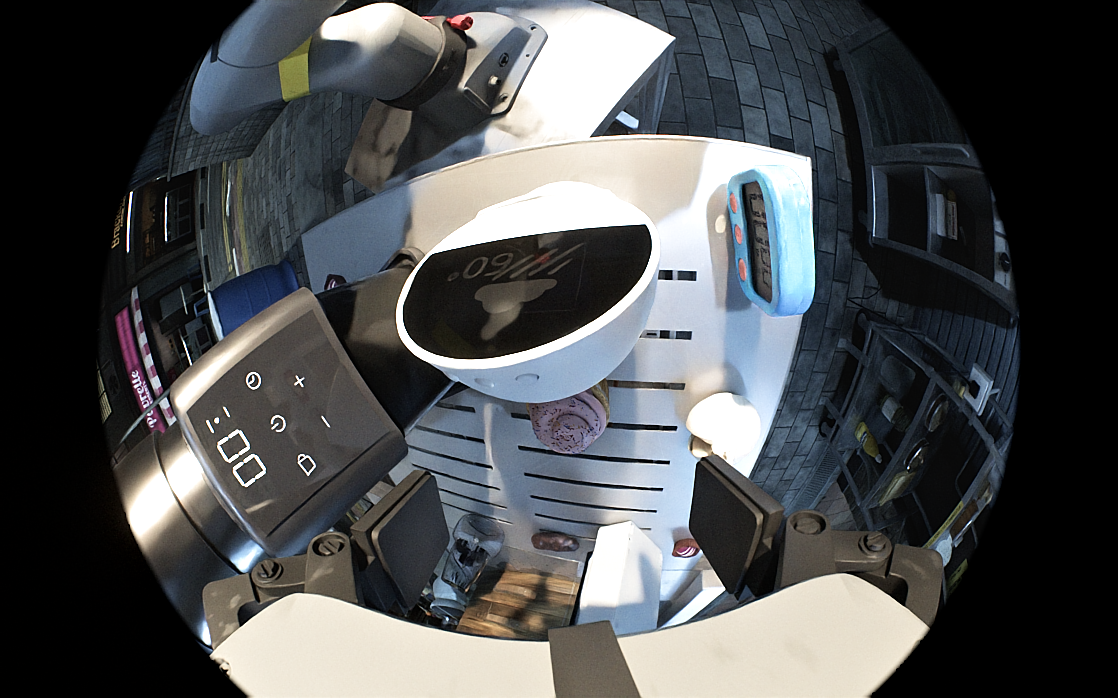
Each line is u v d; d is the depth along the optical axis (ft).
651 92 1.164
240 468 0.194
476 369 0.249
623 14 0.626
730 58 1.659
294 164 3.589
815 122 1.651
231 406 0.209
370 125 1.117
